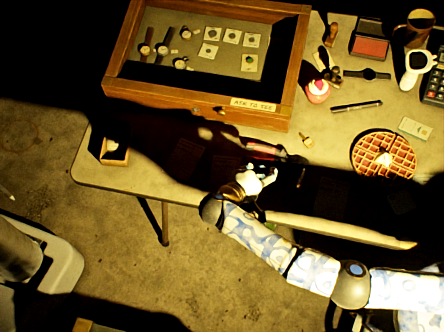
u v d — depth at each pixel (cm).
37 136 246.4
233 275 215.6
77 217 228.8
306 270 104.4
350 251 209.7
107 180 154.1
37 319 194.1
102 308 212.2
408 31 163.8
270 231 110.6
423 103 160.2
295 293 211.7
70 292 212.5
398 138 155.0
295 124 159.7
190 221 226.1
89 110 251.4
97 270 218.7
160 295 213.4
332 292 104.5
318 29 174.3
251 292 212.5
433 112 159.6
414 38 164.6
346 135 157.5
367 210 147.3
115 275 217.5
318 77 166.5
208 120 161.4
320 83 156.7
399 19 266.9
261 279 214.5
